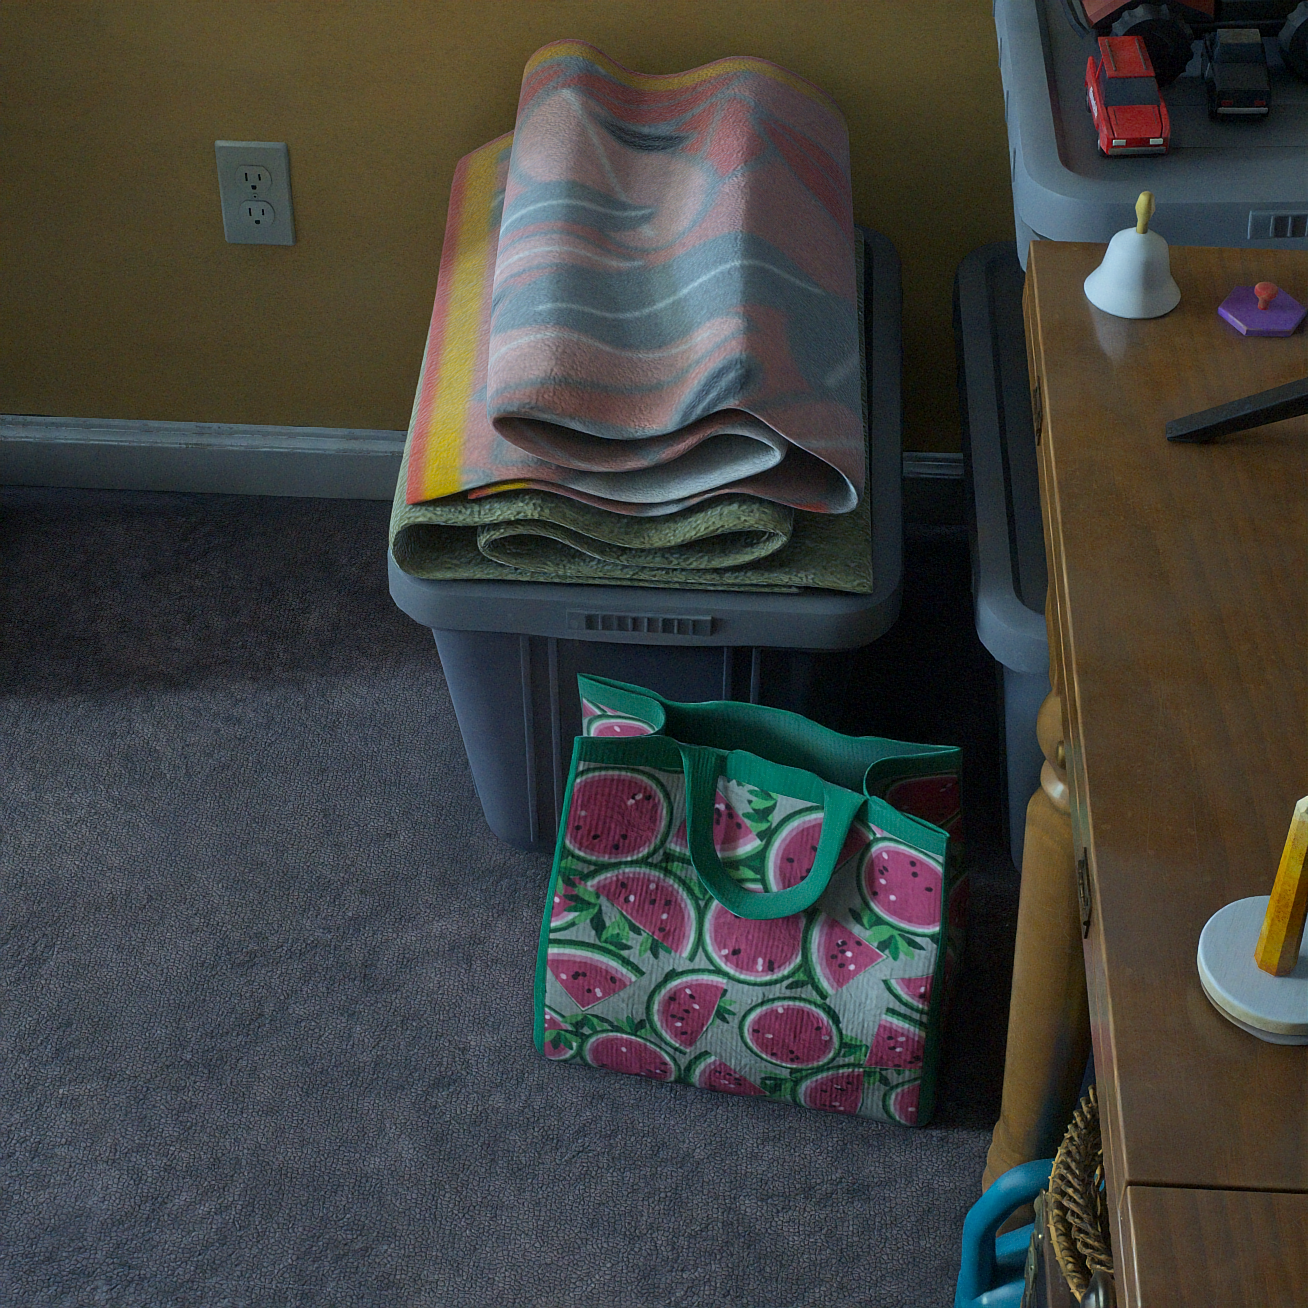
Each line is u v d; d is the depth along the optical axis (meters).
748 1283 2.019
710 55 2.401
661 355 2.036
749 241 2.103
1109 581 1.450
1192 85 1.922
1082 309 1.651
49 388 2.694
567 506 2.035
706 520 2.032
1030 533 2.146
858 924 2.043
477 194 2.337
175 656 2.558
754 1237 2.051
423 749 2.463
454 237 2.298
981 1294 1.909
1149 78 1.830
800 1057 2.086
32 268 2.596
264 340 2.639
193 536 2.698
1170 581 1.451
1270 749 1.350
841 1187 2.088
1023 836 2.280
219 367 2.664
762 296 2.056
